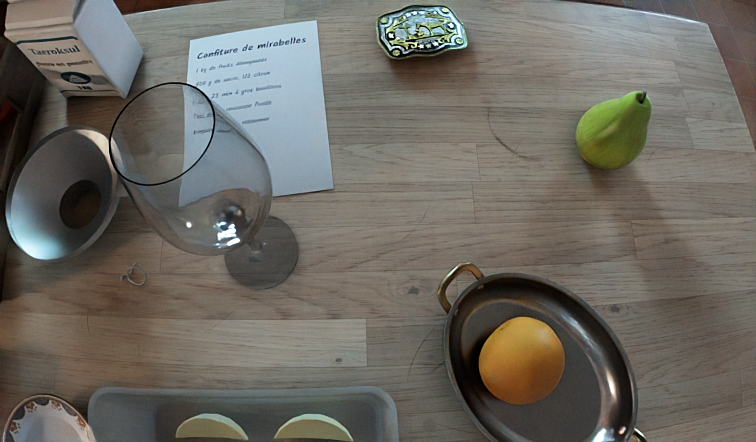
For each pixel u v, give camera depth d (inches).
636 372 15.72
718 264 17.01
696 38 20.72
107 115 18.53
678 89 19.58
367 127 18.43
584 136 16.90
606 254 17.07
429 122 18.55
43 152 15.83
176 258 16.72
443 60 19.49
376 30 19.92
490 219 17.40
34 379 15.09
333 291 16.50
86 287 16.28
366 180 17.76
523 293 16.27
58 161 16.18
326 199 17.51
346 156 18.04
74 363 15.38
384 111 18.66
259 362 15.70
